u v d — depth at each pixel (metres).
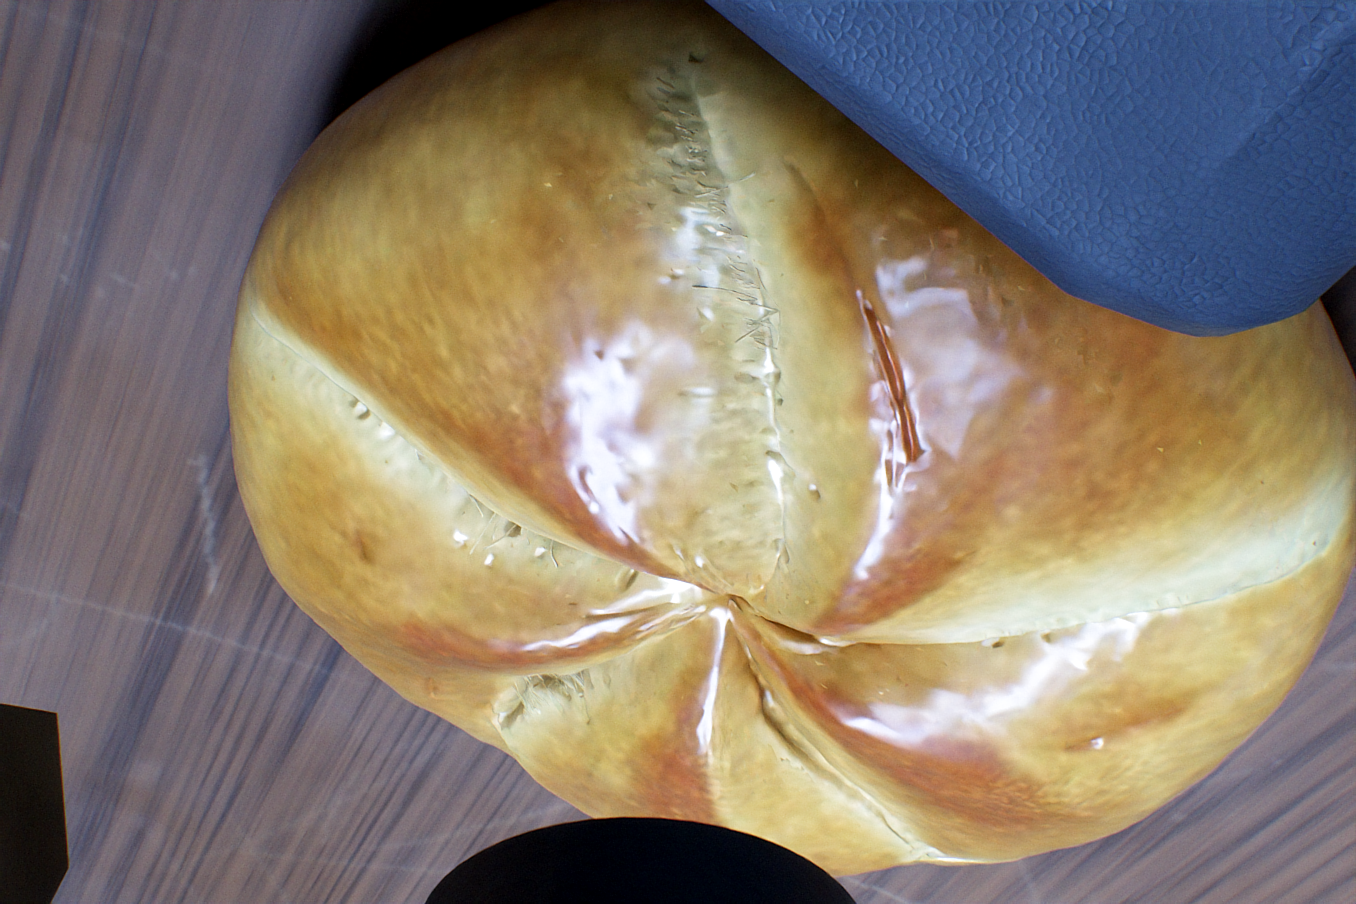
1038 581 0.190
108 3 0.226
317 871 0.338
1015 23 0.128
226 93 0.230
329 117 0.229
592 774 0.226
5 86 0.238
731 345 0.184
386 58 0.221
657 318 0.183
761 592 0.202
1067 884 0.288
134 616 0.303
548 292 0.183
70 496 0.287
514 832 0.315
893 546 0.185
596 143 0.183
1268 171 0.127
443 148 0.188
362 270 0.194
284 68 0.226
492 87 0.189
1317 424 0.190
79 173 0.245
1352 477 0.196
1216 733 0.207
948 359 0.178
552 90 0.186
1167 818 0.273
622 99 0.184
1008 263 0.176
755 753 0.214
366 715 0.305
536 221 0.183
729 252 0.182
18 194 0.250
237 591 0.292
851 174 0.177
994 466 0.181
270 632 0.297
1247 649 0.200
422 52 0.219
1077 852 0.282
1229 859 0.275
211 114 0.233
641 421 0.187
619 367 0.185
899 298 0.177
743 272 0.183
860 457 0.182
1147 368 0.179
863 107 0.137
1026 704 0.201
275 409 0.213
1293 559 0.195
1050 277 0.138
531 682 0.226
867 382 0.179
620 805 0.229
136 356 0.264
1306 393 0.188
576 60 0.187
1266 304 0.137
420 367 0.193
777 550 0.197
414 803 0.317
